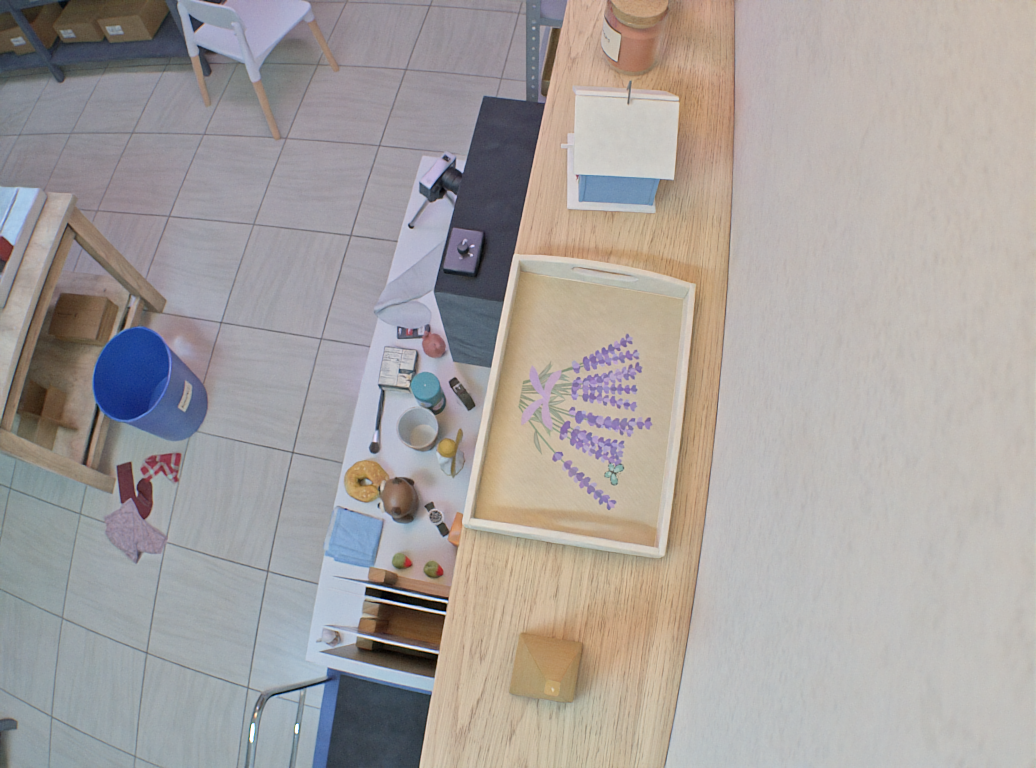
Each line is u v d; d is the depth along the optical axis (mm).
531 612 790
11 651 2354
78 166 3068
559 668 618
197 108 3149
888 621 327
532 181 953
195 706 2343
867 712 320
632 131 819
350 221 2941
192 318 2812
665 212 941
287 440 2662
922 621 292
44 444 2371
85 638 2398
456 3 3333
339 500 1841
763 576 560
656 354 876
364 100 3138
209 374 2738
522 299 896
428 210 2095
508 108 1680
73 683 2335
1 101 3253
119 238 2933
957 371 304
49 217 1975
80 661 2367
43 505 2557
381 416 1909
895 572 333
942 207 335
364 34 3271
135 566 2499
